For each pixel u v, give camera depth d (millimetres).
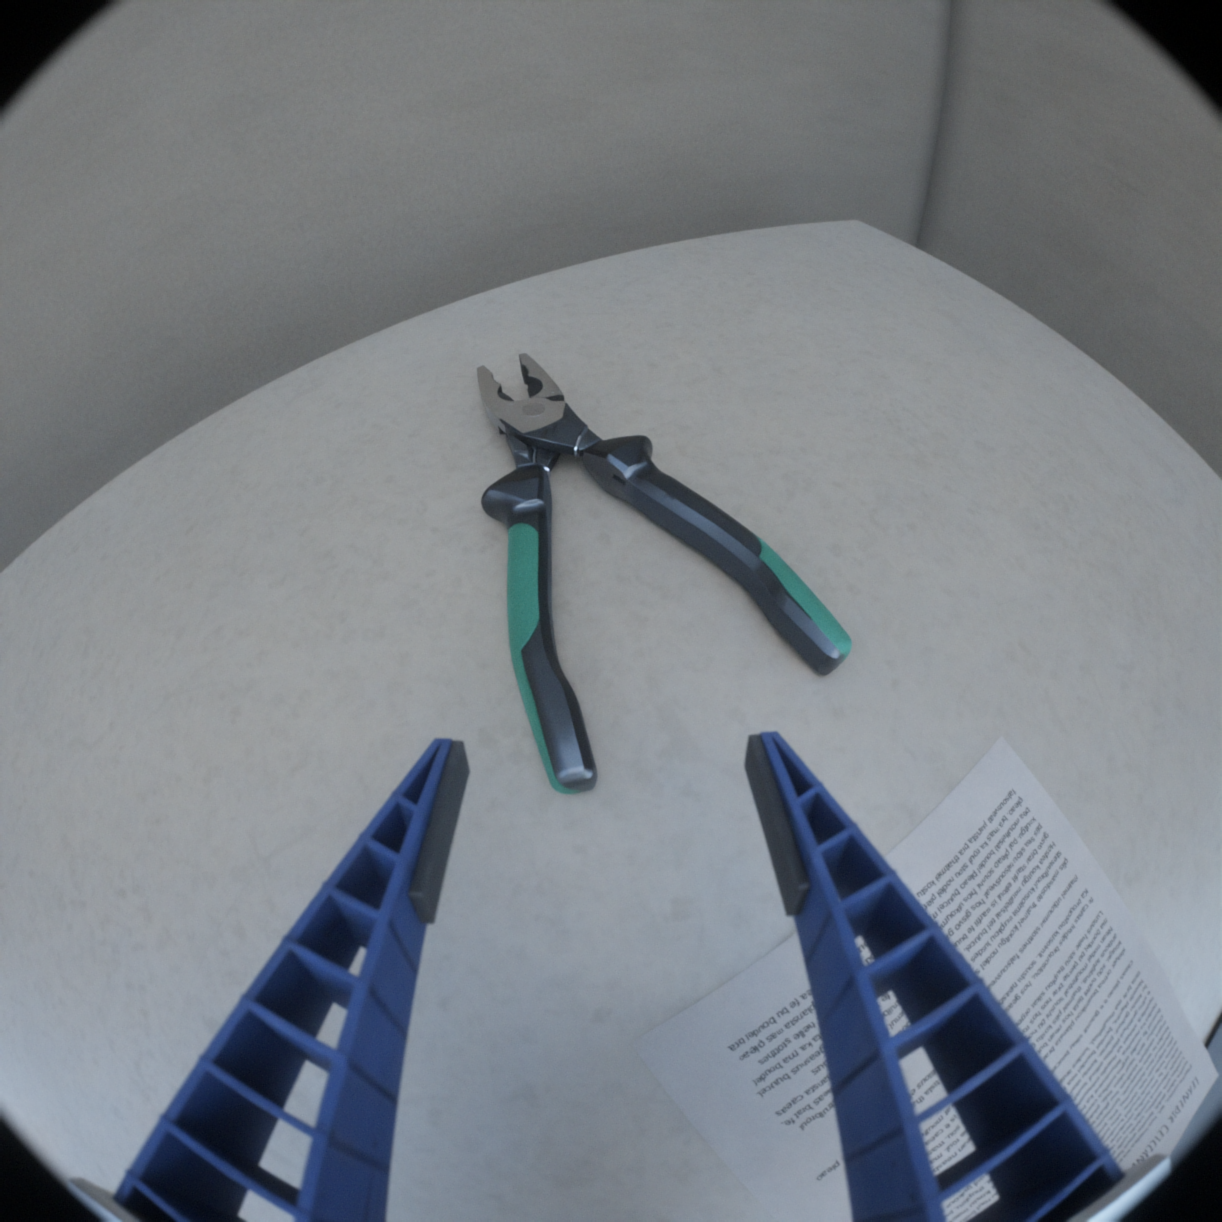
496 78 295
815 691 173
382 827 73
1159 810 134
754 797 88
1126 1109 70
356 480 237
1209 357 322
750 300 320
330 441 255
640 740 167
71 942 117
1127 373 450
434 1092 110
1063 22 186
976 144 447
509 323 309
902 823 148
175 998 115
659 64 331
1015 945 120
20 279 185
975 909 129
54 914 122
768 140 435
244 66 188
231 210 274
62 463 312
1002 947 121
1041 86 299
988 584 194
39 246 181
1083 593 190
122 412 327
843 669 177
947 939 51
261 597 203
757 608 192
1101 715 159
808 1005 121
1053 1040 99
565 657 184
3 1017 83
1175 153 201
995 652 177
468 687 179
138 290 270
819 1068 110
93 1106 77
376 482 235
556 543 210
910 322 313
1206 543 206
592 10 267
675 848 149
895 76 396
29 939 112
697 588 197
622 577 201
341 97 252
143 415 343
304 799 158
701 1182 93
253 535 222
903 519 213
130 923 127
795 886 65
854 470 229
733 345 287
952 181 521
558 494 225
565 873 146
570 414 228
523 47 279
